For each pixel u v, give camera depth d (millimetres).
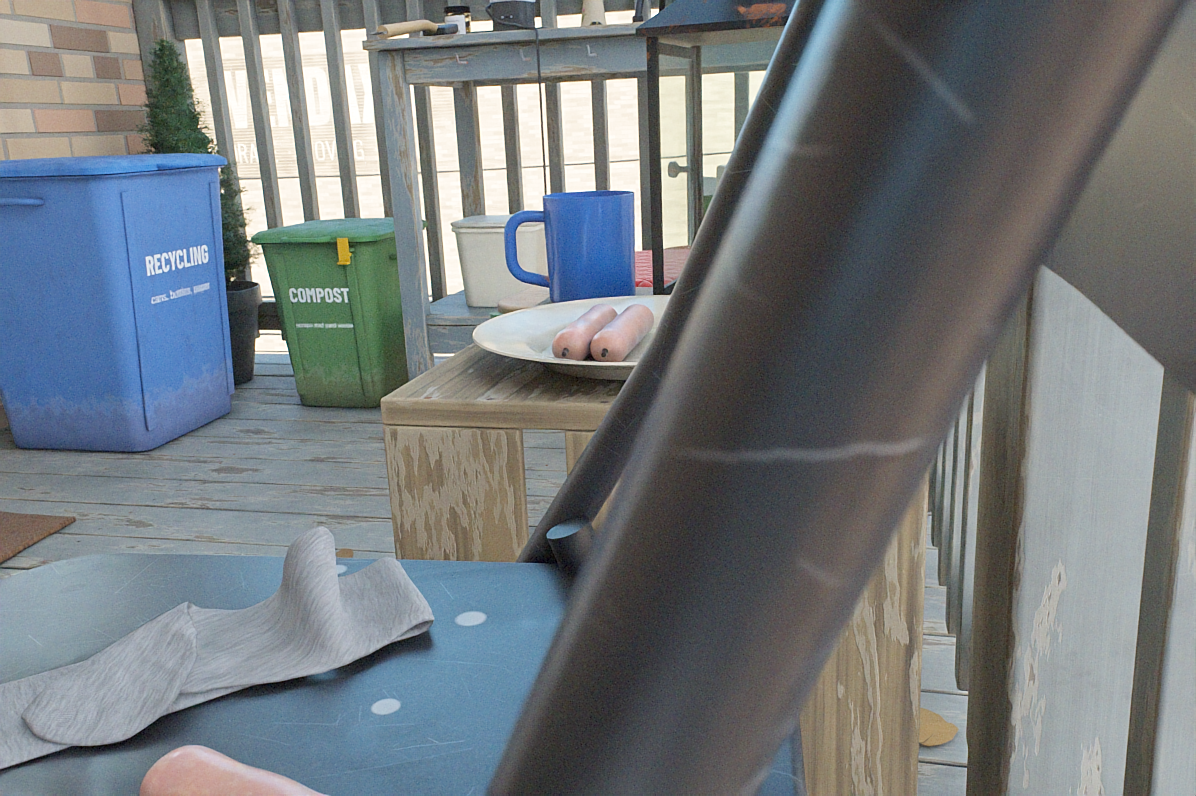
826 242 69
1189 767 396
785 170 72
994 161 66
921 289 69
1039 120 66
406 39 2173
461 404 614
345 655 402
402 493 640
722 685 79
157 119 2651
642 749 81
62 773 347
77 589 488
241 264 2814
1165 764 398
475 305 2457
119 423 2231
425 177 2831
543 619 436
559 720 85
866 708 603
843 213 69
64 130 2667
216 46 2893
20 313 2198
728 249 78
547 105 2698
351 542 1711
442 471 629
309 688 391
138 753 356
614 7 2628
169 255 2263
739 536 75
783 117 76
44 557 1710
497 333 708
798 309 71
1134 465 512
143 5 2891
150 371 2233
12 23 2506
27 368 2241
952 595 1188
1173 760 397
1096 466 516
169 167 2179
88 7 2746
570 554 472
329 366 2508
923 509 563
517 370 682
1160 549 391
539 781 86
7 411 2294
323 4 2772
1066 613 539
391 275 2495
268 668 398
